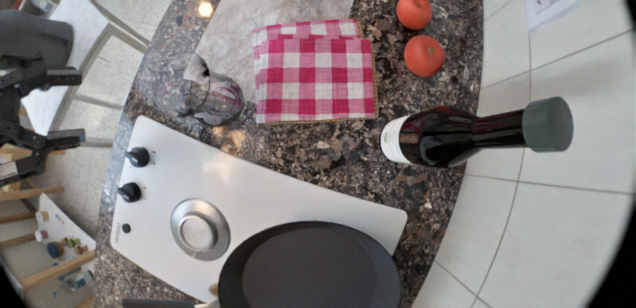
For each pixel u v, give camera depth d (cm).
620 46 8.9
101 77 130.6
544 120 8.4
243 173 34.1
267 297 26.9
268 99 34.9
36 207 114.8
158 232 32.4
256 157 35.1
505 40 27.8
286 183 33.9
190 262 31.8
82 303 72.2
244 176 34.0
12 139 10.4
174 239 32.3
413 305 27.7
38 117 42.1
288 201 33.5
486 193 24.5
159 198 33.3
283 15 38.2
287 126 35.7
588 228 9.3
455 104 36.3
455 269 23.8
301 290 27.1
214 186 33.7
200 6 38.8
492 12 32.2
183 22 38.4
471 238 23.8
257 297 26.9
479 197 25.6
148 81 36.8
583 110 12.9
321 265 27.7
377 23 38.2
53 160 121.4
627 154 7.6
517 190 19.4
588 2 12.2
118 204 32.9
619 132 8.7
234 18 38.2
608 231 7.4
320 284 27.3
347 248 28.1
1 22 24.1
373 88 35.7
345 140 35.5
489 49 32.0
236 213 33.2
